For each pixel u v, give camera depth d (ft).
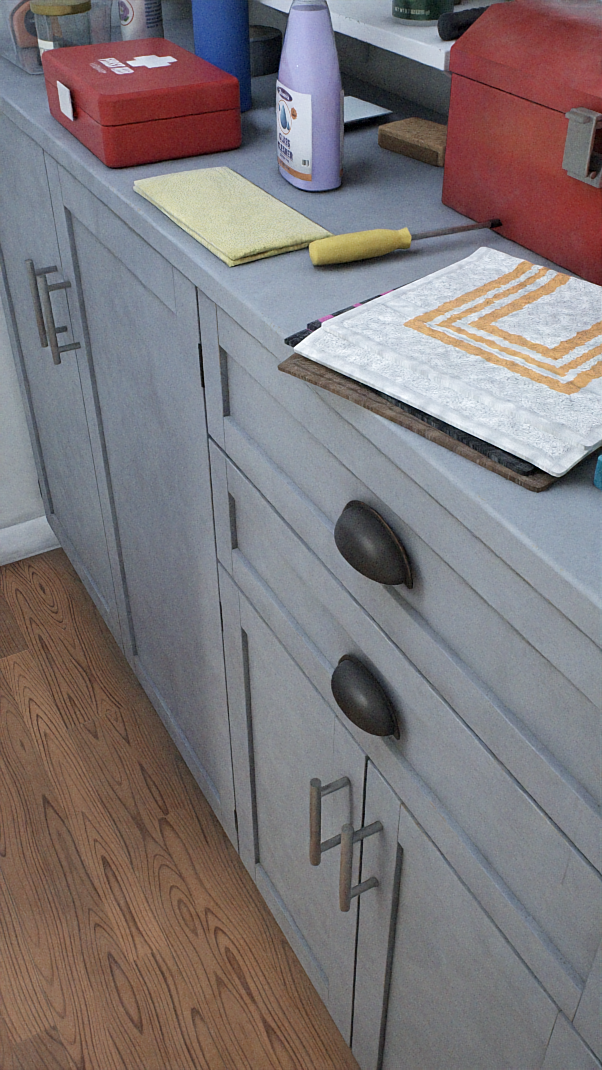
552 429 2.136
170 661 5.276
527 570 1.982
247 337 2.941
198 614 4.482
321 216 3.346
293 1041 4.671
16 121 4.503
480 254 2.872
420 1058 3.622
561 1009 2.495
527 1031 2.744
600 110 2.664
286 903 4.659
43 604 7.104
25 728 6.195
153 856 5.465
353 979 3.987
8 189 5.277
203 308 3.187
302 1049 4.642
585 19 2.920
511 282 2.734
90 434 5.201
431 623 2.513
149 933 5.107
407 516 2.400
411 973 3.432
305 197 3.492
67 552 7.003
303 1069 4.571
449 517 2.227
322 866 3.974
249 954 5.013
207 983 4.896
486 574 2.162
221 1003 4.817
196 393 3.501
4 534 7.323
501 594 2.132
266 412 3.054
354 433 2.515
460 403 2.254
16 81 4.787
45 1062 4.606
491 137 3.084
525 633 2.096
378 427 2.350
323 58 3.287
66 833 5.587
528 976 2.577
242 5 4.073
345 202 3.449
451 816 2.753
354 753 3.200
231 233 3.133
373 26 3.501
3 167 5.224
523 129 2.948
